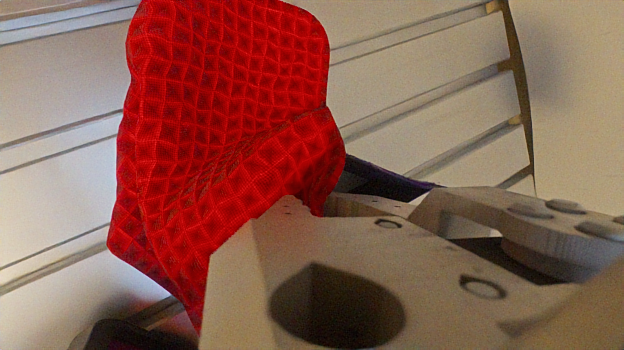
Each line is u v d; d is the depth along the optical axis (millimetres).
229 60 150
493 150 243
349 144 189
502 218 52
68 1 129
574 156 238
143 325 155
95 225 139
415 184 149
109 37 136
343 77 184
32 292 132
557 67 231
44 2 126
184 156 135
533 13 227
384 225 52
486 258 51
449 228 68
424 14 205
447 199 64
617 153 215
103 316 143
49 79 128
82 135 144
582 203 242
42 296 133
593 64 212
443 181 224
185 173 135
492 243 58
